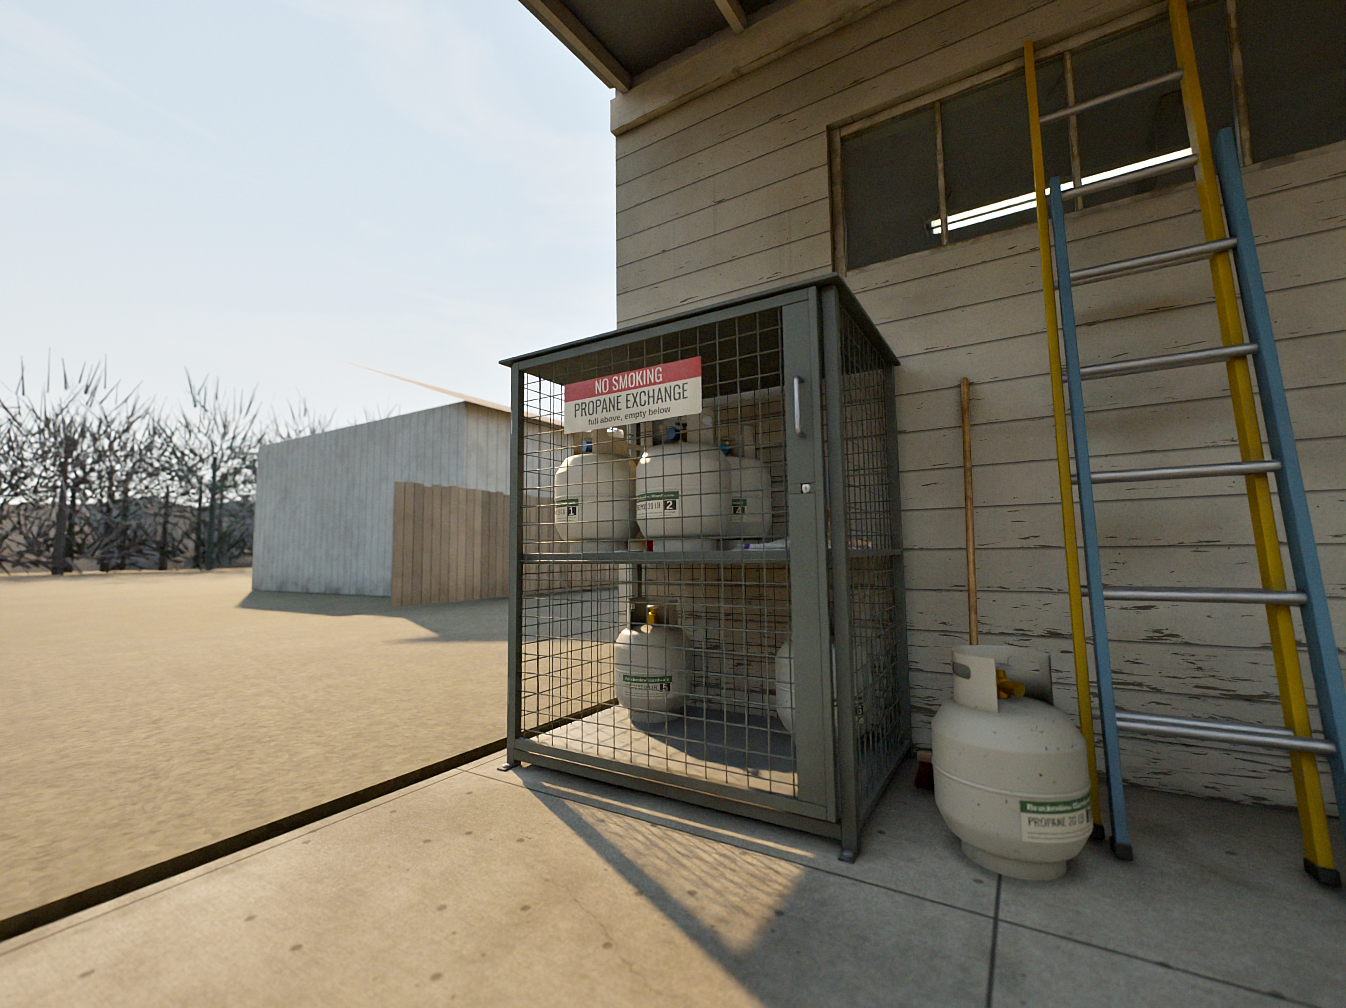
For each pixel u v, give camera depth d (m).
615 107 2.873
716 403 2.511
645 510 1.793
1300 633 1.537
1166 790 1.656
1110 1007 0.882
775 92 2.464
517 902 1.168
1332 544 1.518
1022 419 1.905
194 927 1.102
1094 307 1.823
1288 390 1.581
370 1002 0.911
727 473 1.824
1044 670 1.351
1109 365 1.559
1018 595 1.877
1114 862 1.288
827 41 2.355
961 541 1.975
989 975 0.951
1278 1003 0.885
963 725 1.291
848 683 1.365
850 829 1.341
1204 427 1.666
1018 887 1.197
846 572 1.388
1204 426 1.667
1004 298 1.957
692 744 1.934
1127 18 1.863
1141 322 1.759
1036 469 1.875
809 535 1.413
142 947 1.047
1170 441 1.704
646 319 2.739
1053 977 0.945
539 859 1.332
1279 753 1.542
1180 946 1.014
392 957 1.012
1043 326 1.892
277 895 1.203
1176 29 1.736
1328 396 1.540
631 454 2.639
